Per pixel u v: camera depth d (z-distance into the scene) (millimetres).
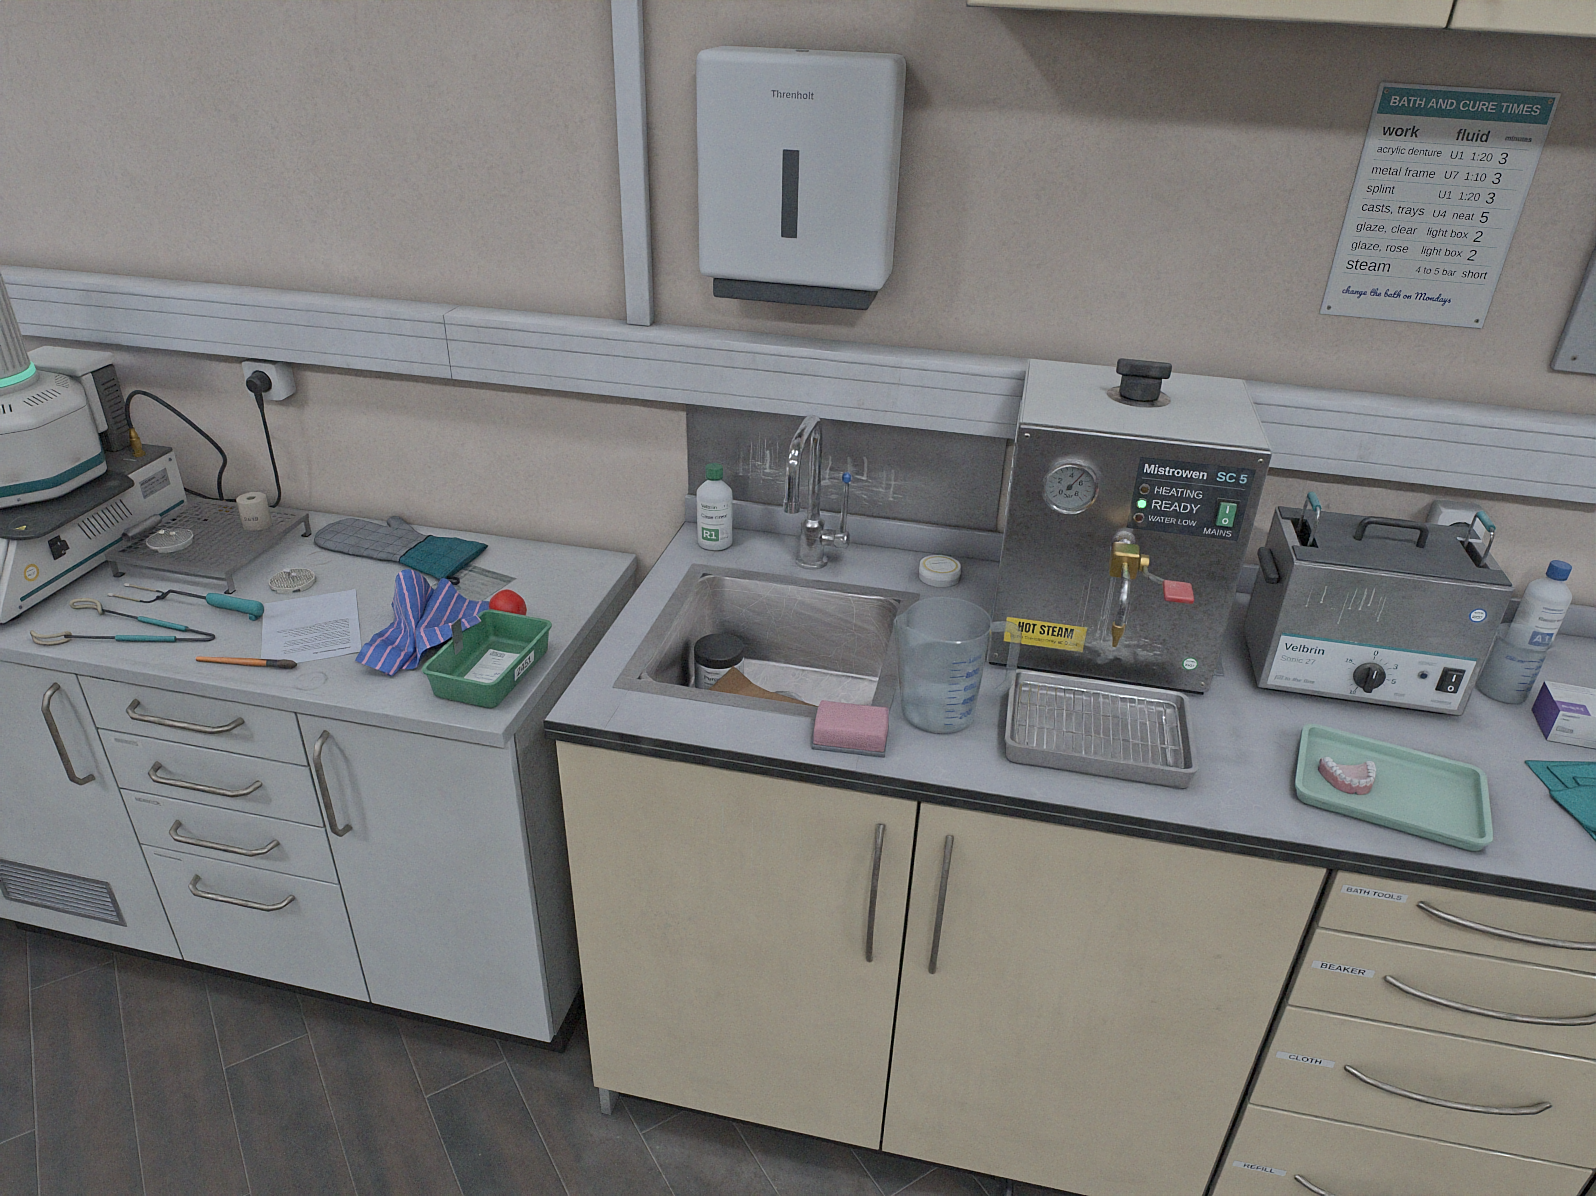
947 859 1413
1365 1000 1403
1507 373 1559
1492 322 1530
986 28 1489
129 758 1809
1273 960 1403
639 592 1742
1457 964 1343
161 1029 2057
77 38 1779
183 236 1919
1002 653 1562
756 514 1921
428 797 1693
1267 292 1577
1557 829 1313
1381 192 1479
